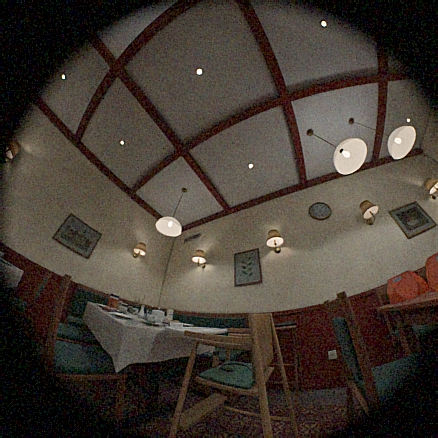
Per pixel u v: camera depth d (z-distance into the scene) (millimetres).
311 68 832
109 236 1737
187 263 2472
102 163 1722
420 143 1014
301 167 1875
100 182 1719
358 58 555
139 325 551
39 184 782
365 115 1092
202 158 1894
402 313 355
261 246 1942
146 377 810
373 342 628
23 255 539
